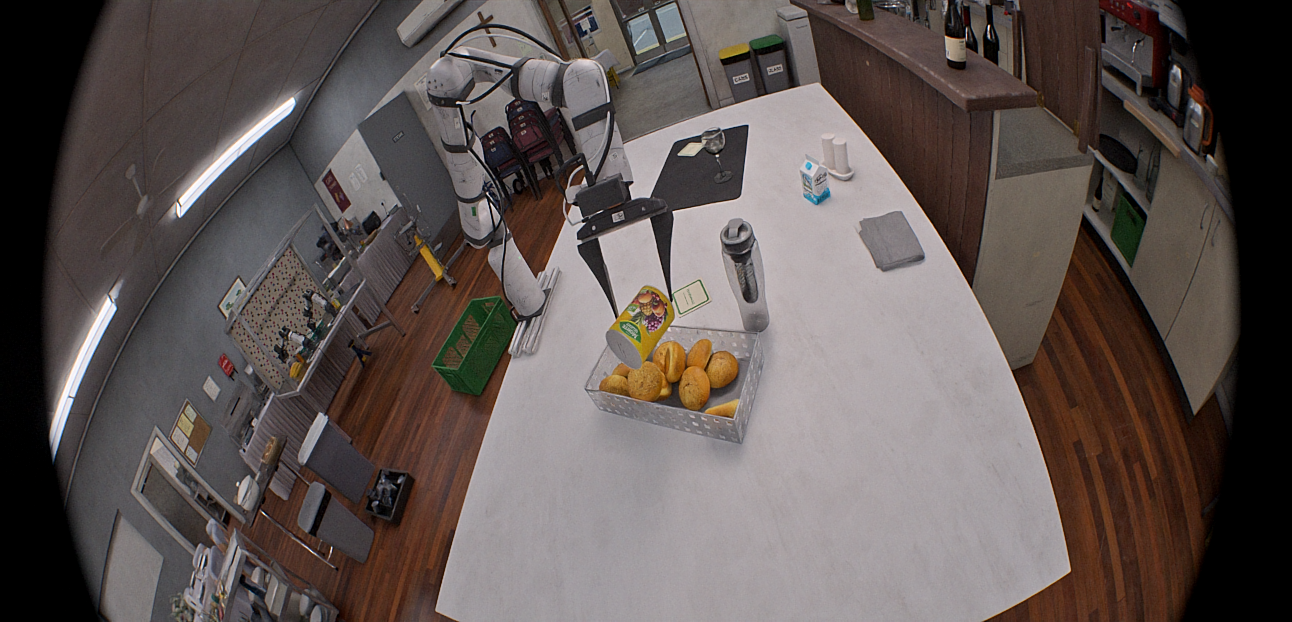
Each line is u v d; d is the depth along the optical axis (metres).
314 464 1.964
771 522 0.544
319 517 1.596
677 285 1.009
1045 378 0.938
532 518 0.726
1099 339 0.798
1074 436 0.727
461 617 0.615
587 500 0.708
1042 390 0.924
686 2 3.309
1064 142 0.545
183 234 2.362
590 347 0.995
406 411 2.760
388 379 3.288
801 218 0.974
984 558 0.329
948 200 0.938
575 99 0.569
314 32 2.535
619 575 0.585
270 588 1.163
